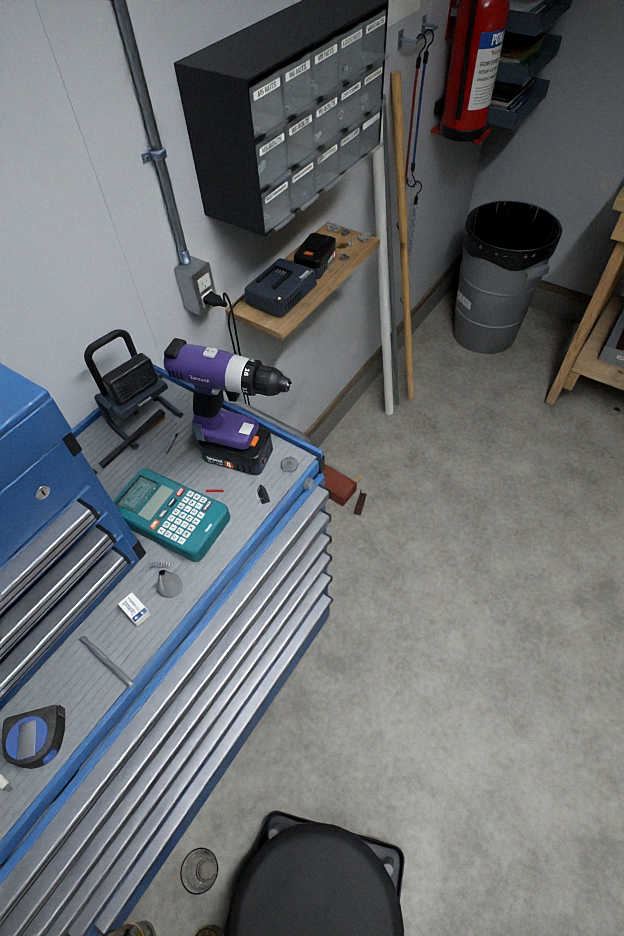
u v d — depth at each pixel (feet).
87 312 3.281
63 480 2.170
